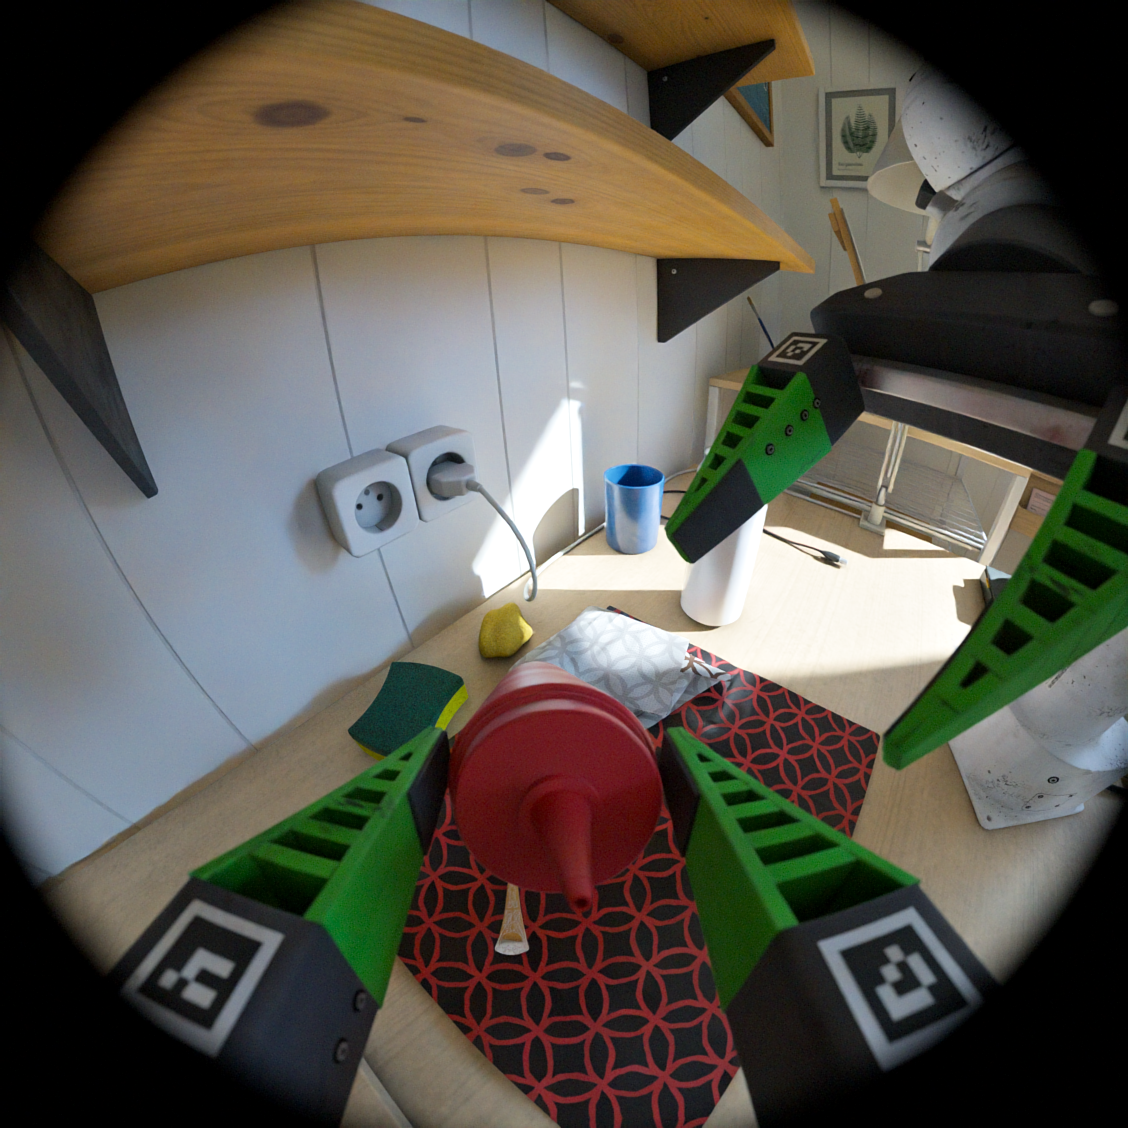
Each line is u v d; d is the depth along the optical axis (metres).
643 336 0.521
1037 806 0.144
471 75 0.067
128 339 0.140
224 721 0.262
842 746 0.255
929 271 0.071
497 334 0.352
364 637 0.359
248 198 0.100
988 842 0.154
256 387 0.217
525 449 0.437
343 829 0.052
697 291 0.467
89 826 0.165
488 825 0.073
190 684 0.233
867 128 0.518
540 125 0.097
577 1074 0.105
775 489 0.111
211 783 0.258
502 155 0.122
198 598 0.227
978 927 0.114
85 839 0.161
